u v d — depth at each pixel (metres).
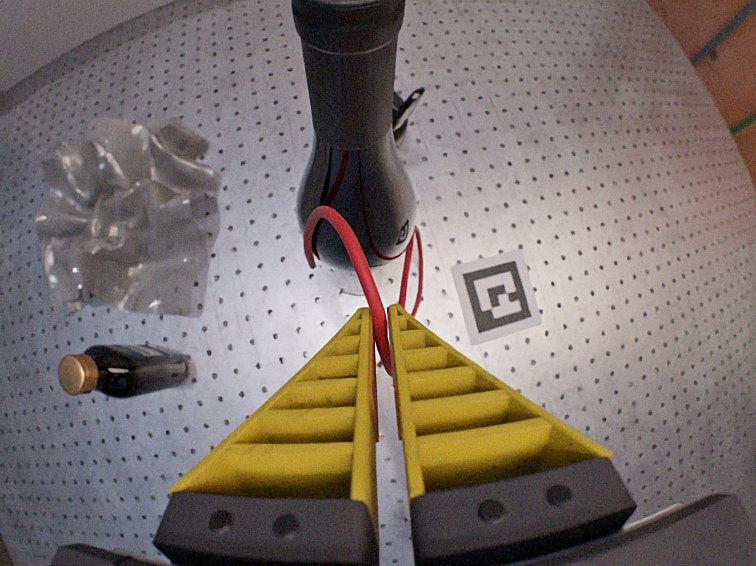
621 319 0.362
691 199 0.401
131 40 0.402
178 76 0.390
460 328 0.351
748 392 0.355
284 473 0.068
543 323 0.357
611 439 0.337
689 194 0.402
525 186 0.383
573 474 0.051
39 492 0.281
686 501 0.323
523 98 0.407
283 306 0.346
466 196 0.376
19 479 0.280
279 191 0.367
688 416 0.345
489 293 0.359
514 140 0.393
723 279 0.383
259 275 0.350
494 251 0.367
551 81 0.416
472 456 0.067
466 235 0.369
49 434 0.300
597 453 0.054
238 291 0.346
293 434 0.079
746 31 0.576
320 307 0.348
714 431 0.342
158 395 0.322
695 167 0.413
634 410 0.344
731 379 0.357
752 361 0.364
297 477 0.069
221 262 0.350
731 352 0.364
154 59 0.395
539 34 0.434
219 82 0.390
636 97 0.427
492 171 0.384
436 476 0.070
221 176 0.367
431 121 0.398
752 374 0.360
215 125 0.378
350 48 0.074
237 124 0.379
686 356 0.359
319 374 0.100
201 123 0.378
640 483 0.328
